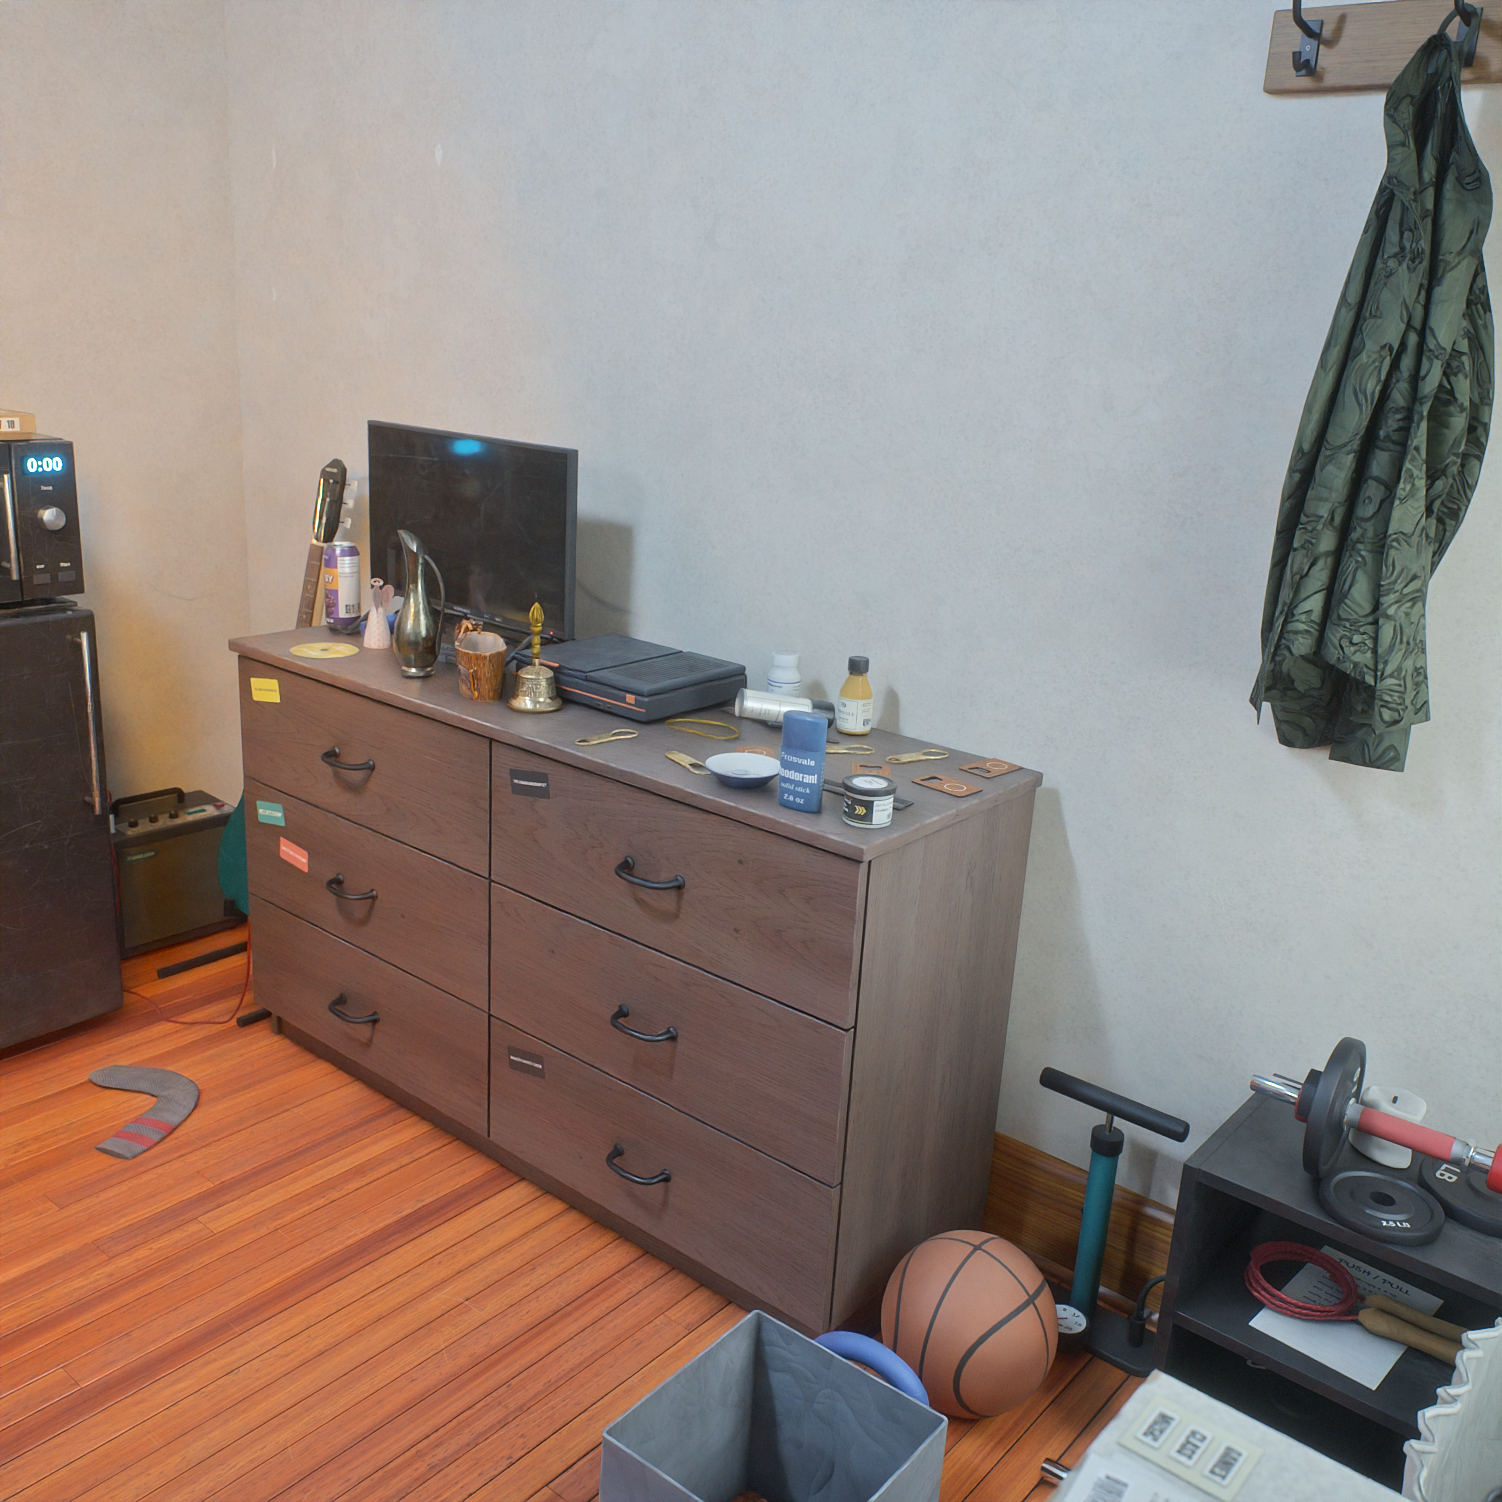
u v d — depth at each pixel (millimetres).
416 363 2850
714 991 1979
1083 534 2011
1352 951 1880
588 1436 1880
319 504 2917
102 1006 2783
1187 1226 1737
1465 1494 1530
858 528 2251
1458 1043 1816
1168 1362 1803
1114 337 1929
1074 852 2115
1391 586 1629
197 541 3260
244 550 3356
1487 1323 1781
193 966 3084
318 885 2568
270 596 3334
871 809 1806
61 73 2816
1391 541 1617
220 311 3179
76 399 2980
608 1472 1530
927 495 2160
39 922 2646
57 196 2862
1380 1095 1761
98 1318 2045
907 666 2241
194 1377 1942
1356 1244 1607
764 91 2209
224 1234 2236
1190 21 1790
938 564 2170
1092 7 1864
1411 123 1567
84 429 3007
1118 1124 2154
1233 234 1805
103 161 2915
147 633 3217
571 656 2345
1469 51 1586
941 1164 2139
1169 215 1851
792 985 1884
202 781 3408
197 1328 2033
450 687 2352
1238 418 1844
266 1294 2109
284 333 3109
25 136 2792
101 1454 1806
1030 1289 1891
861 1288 2029
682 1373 1625
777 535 2355
